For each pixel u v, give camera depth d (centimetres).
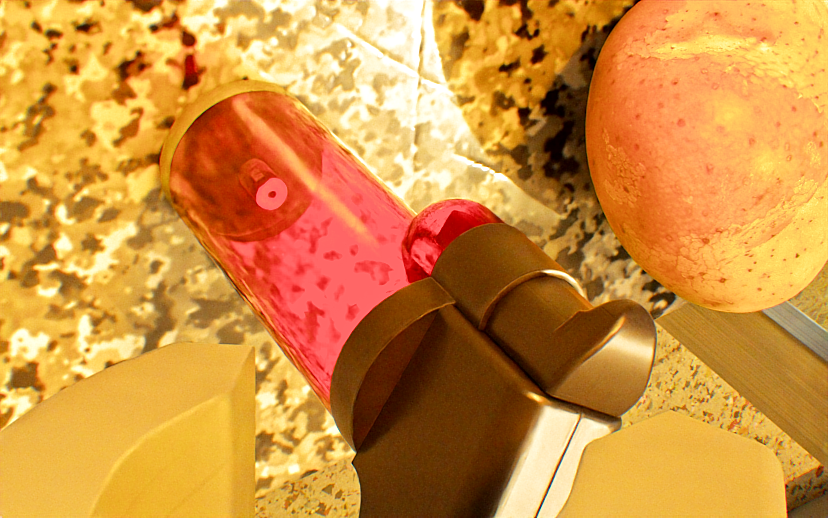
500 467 24.7
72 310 35.6
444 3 36.4
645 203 35.7
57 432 18.6
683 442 20.3
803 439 59.0
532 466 24.9
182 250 36.2
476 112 38.2
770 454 20.6
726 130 34.2
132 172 34.7
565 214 41.0
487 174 39.2
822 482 211.0
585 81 39.3
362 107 36.7
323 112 36.3
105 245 35.2
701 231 35.7
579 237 41.6
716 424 195.8
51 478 17.5
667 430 20.6
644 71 35.1
